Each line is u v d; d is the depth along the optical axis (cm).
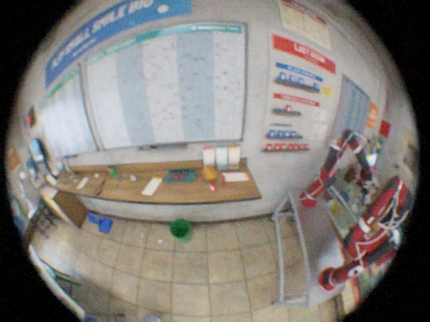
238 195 74.0
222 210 137.5
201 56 56.3
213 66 60.2
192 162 95.7
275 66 60.1
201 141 86.4
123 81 57.9
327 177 73.9
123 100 64.9
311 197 87.2
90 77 49.0
